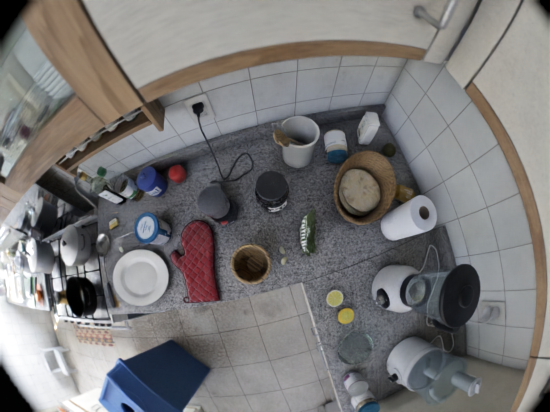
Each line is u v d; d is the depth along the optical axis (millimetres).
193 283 620
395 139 822
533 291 200
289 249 684
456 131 470
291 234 700
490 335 346
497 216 372
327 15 122
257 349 1316
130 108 150
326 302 628
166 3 76
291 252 681
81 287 520
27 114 97
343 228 704
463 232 535
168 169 781
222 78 500
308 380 1220
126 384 535
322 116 778
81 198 707
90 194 721
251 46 142
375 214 646
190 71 145
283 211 724
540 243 92
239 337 1346
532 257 227
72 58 65
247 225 709
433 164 630
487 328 372
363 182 713
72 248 555
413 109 637
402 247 678
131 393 504
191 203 734
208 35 118
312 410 1107
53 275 633
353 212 691
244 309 1419
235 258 573
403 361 454
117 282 612
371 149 803
